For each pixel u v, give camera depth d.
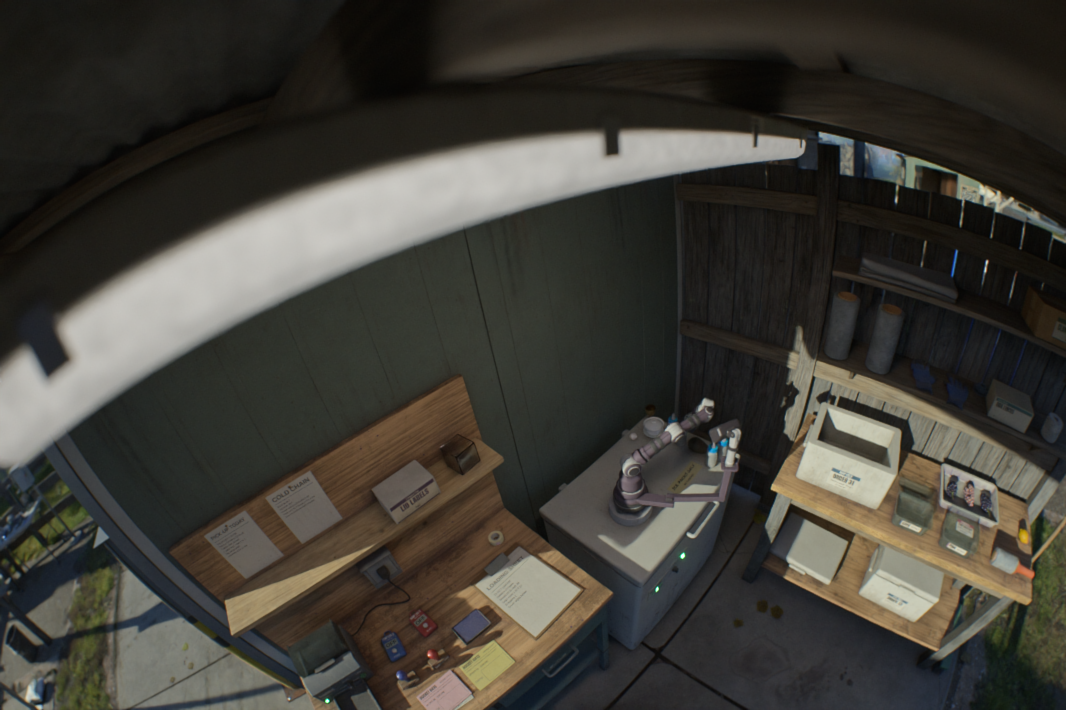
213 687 1.388
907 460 1.210
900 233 1.000
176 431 0.662
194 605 0.733
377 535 0.970
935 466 1.118
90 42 0.070
